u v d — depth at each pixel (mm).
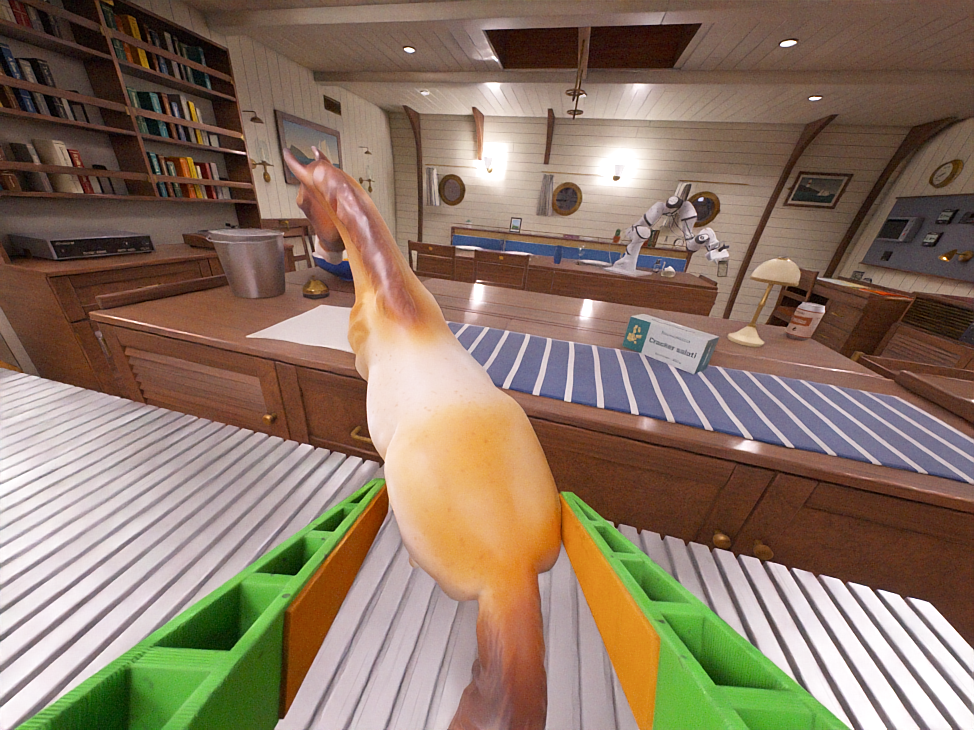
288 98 2712
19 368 1507
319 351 723
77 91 1516
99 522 445
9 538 413
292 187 2908
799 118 3007
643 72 2324
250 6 1929
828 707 328
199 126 1953
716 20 1551
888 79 2041
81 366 1524
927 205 2799
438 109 3732
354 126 3525
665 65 2265
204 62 1947
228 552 419
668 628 51
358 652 337
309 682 314
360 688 313
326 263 1221
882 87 2092
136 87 1802
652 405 621
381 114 3935
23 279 1375
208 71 1946
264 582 55
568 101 3082
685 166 3559
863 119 2897
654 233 3742
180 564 400
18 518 440
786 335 1109
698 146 3441
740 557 470
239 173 2318
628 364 788
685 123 3369
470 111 3699
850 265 3498
